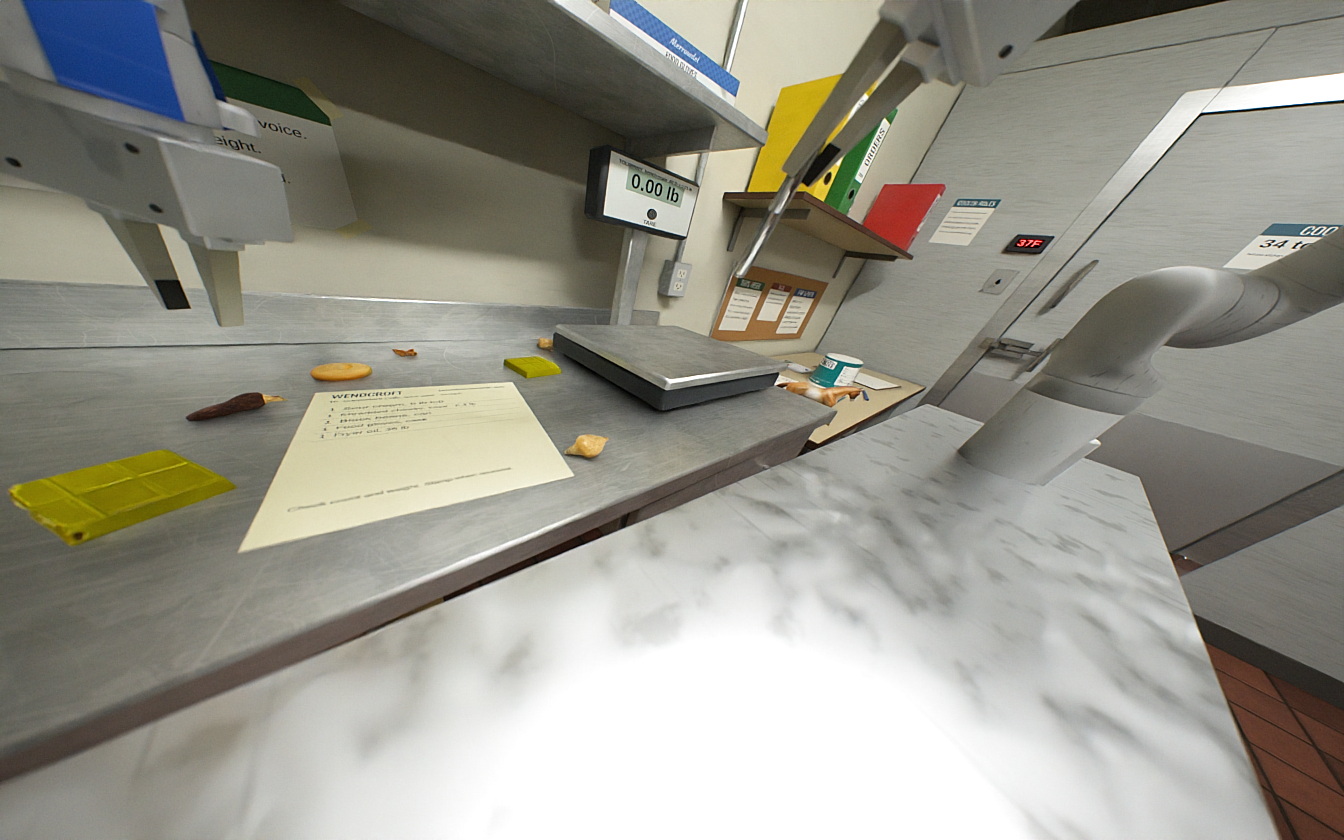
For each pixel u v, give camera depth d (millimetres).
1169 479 1168
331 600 194
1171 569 309
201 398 352
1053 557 296
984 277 1379
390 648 153
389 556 225
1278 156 913
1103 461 1266
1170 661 216
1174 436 1140
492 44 420
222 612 180
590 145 639
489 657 156
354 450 316
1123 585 277
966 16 168
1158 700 191
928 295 1523
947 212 1412
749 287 1194
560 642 167
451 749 126
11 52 164
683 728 144
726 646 178
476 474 313
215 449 288
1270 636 1102
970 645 203
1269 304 293
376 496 269
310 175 454
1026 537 317
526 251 680
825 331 1906
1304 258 289
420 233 562
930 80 211
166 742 117
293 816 107
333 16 397
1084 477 478
